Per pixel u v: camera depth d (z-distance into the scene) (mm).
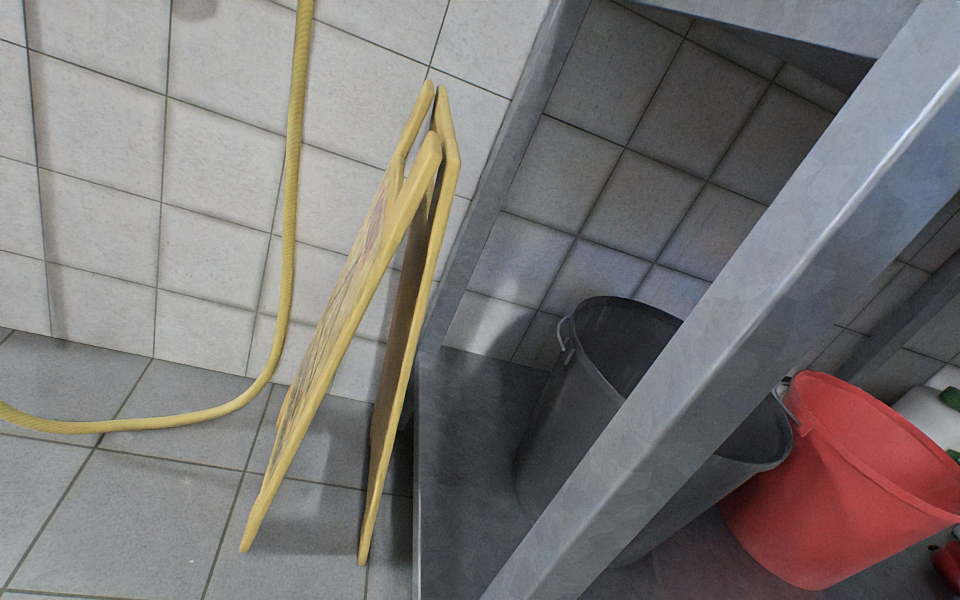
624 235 836
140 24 608
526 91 638
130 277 796
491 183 703
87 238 753
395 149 667
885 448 812
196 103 663
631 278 886
